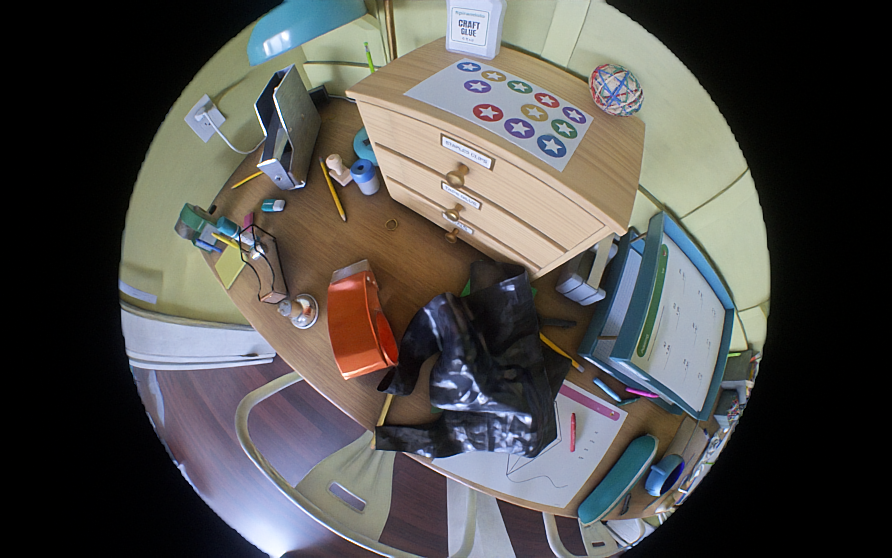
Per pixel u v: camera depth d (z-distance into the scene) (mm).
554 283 347
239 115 319
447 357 276
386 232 364
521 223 221
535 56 201
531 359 311
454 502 638
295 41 107
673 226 252
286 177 331
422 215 355
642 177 260
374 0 166
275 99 239
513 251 286
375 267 352
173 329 364
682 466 200
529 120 155
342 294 271
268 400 984
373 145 250
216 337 564
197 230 300
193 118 194
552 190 155
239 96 279
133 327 175
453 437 297
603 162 148
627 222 137
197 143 255
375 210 373
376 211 373
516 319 291
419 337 311
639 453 246
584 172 145
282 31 86
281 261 355
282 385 360
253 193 389
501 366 298
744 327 216
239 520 639
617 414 299
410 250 358
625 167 149
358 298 263
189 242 370
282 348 324
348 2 95
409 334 303
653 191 264
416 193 303
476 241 322
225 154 354
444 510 870
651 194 269
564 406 307
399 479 914
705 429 254
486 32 141
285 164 325
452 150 180
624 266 316
